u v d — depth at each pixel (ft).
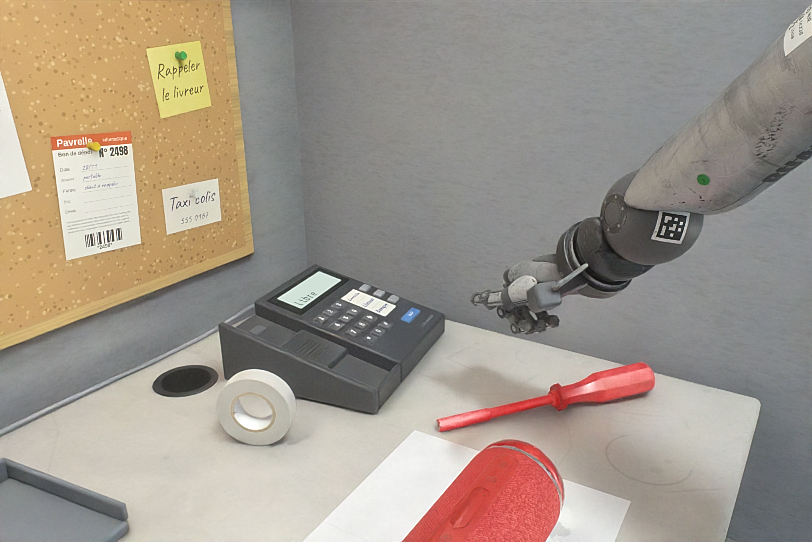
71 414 2.265
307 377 2.288
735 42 2.090
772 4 2.008
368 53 2.840
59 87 2.143
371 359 2.431
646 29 2.219
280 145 3.103
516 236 2.718
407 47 2.729
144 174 2.467
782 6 1.996
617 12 2.252
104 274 2.404
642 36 2.232
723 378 2.431
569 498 1.844
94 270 2.368
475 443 2.090
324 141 3.118
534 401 2.220
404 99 2.811
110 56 2.269
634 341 2.576
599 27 2.298
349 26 2.851
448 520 1.399
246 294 3.096
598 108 2.383
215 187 2.761
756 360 2.348
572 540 1.695
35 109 2.092
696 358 2.463
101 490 1.894
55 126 2.155
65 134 2.188
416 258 3.031
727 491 1.868
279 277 3.267
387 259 3.126
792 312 2.237
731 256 2.289
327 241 3.300
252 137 2.946
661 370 2.552
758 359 2.343
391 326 2.596
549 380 2.453
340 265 3.301
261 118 2.970
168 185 2.566
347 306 2.671
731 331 2.365
